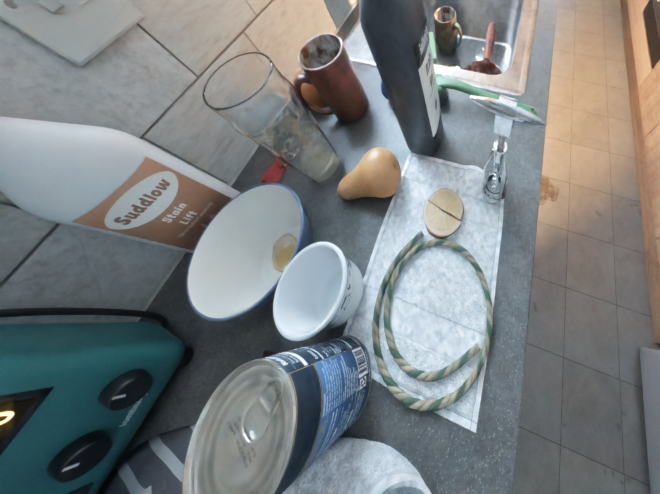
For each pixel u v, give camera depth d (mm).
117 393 197
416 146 344
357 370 223
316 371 177
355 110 385
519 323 267
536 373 1005
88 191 187
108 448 199
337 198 341
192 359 264
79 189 183
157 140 273
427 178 345
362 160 293
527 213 321
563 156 1450
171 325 280
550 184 1374
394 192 318
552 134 1522
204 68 303
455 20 655
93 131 189
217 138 330
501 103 195
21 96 193
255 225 293
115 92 238
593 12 2045
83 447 186
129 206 210
